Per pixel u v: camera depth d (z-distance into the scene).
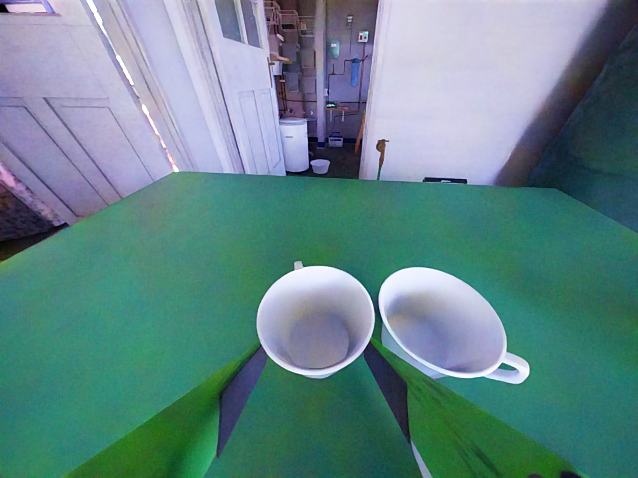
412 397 0.076
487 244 0.332
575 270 0.289
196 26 0.955
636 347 0.207
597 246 0.331
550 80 0.942
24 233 1.471
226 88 1.170
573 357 0.199
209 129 1.231
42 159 1.054
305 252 0.313
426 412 0.067
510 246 0.329
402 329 0.203
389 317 0.203
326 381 0.181
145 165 1.087
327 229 0.361
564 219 0.394
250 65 1.405
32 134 0.974
